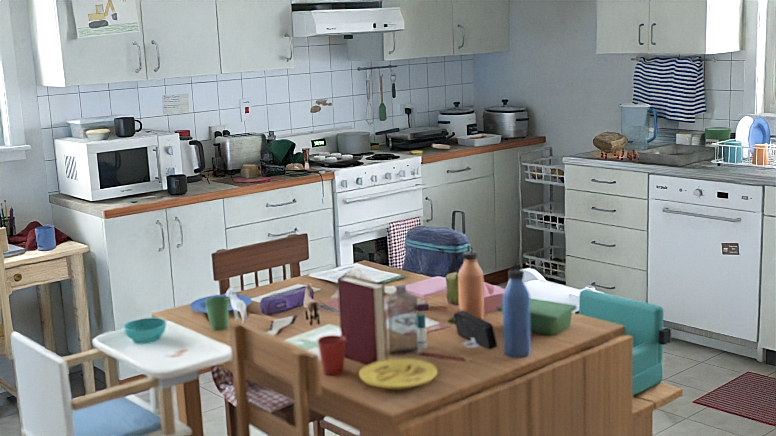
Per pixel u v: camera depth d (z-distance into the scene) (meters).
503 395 2.462
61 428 2.456
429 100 6.137
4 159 4.448
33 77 4.498
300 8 5.418
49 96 4.551
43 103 4.537
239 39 4.807
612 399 2.780
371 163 5.136
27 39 4.458
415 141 5.591
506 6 6.019
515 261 5.980
